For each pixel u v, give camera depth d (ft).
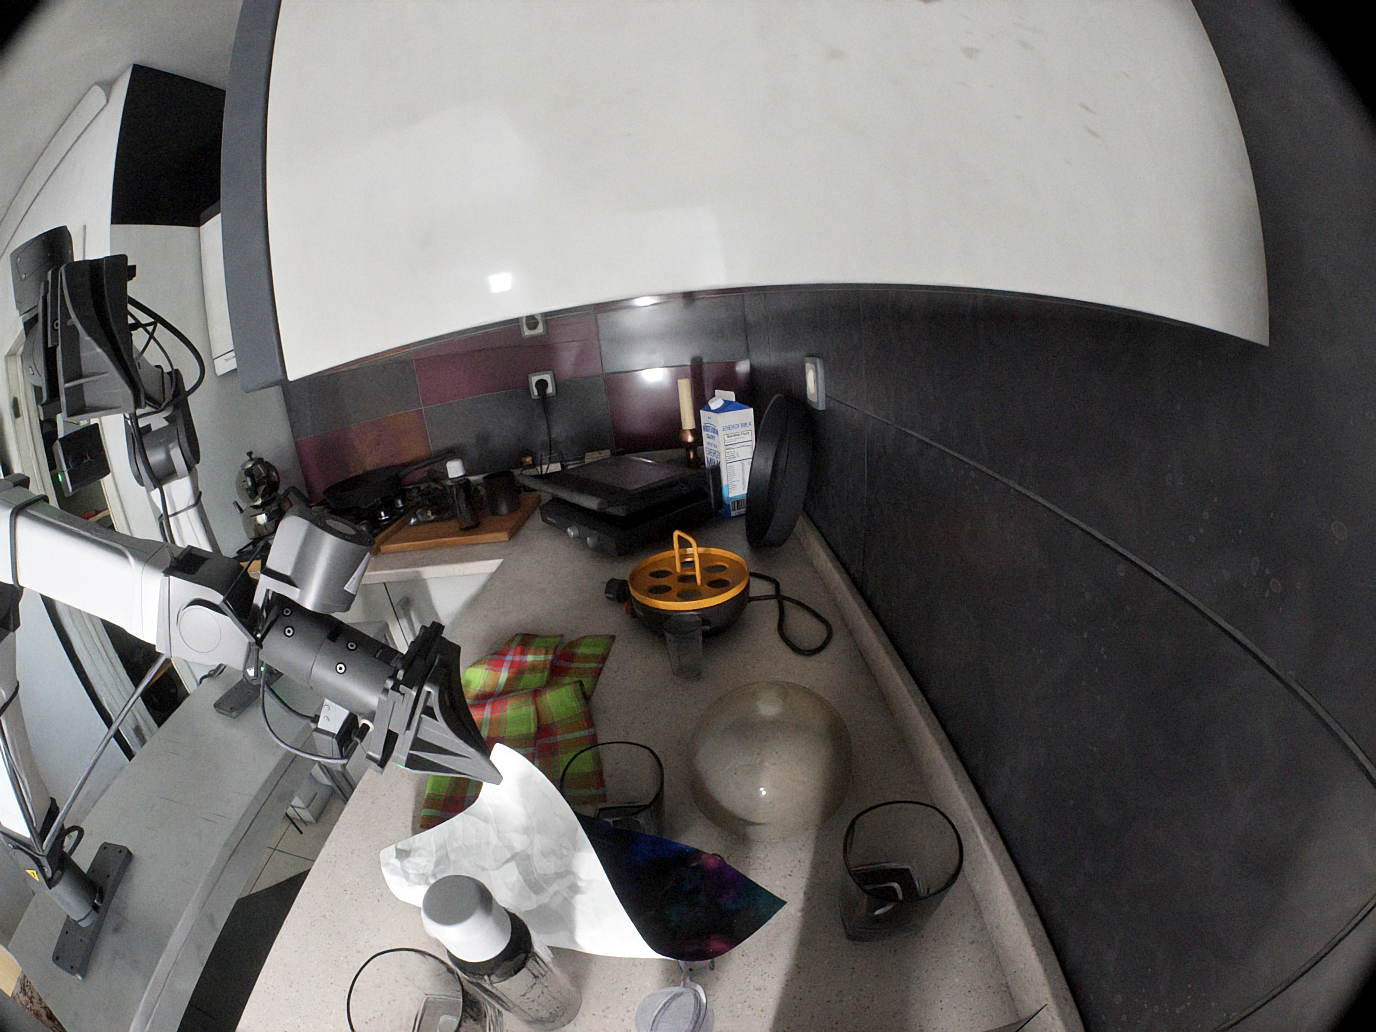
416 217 0.267
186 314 3.112
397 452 5.072
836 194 0.260
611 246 0.279
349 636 0.999
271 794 1.377
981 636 1.096
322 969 0.816
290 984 0.740
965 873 0.979
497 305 0.293
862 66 0.218
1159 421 0.478
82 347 0.474
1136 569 0.562
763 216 0.269
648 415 4.912
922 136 0.237
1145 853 0.453
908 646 1.590
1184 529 0.452
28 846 0.384
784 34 0.212
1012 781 0.915
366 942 0.929
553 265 0.284
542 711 1.805
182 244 2.825
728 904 0.965
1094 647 0.670
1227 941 0.207
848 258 0.277
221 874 0.994
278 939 0.865
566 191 0.264
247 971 2.418
